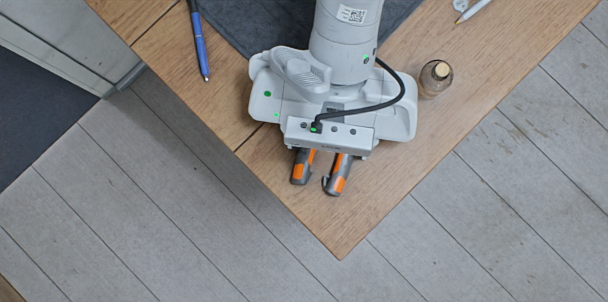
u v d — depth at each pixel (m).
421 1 0.930
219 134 0.917
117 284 1.627
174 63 0.927
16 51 1.174
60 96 1.672
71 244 1.636
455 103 0.920
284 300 1.622
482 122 1.663
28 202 1.647
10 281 1.628
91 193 1.648
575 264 1.629
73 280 1.628
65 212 1.644
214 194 1.647
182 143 1.660
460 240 1.635
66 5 1.183
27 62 1.680
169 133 1.662
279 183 0.910
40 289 1.626
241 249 1.634
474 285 1.625
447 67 0.823
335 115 0.688
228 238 1.637
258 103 0.845
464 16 0.923
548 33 0.929
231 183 1.650
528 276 1.626
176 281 1.627
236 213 1.643
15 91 1.673
